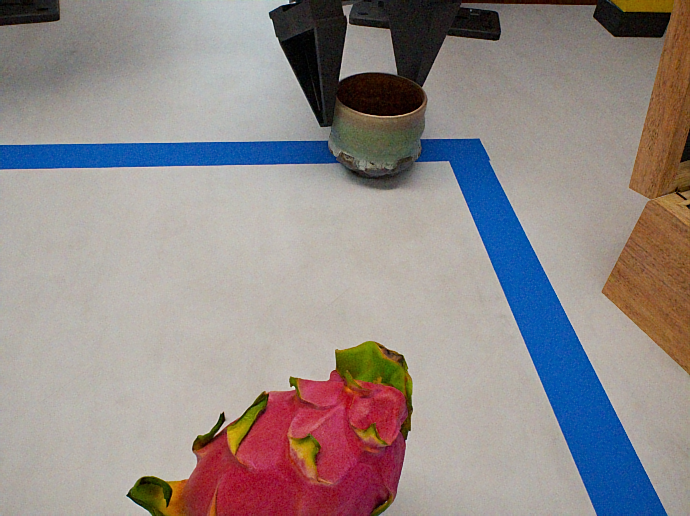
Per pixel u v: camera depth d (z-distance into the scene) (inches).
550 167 20.73
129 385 13.24
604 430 13.07
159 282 15.61
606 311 15.76
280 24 17.27
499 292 16.05
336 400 9.13
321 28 15.64
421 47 18.41
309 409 9.10
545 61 27.21
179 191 18.52
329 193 18.89
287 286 15.77
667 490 12.13
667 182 13.91
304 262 16.48
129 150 20.01
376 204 18.61
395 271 16.43
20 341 13.96
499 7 32.00
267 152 20.40
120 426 12.49
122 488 11.52
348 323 14.94
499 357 14.42
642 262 14.74
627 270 15.24
